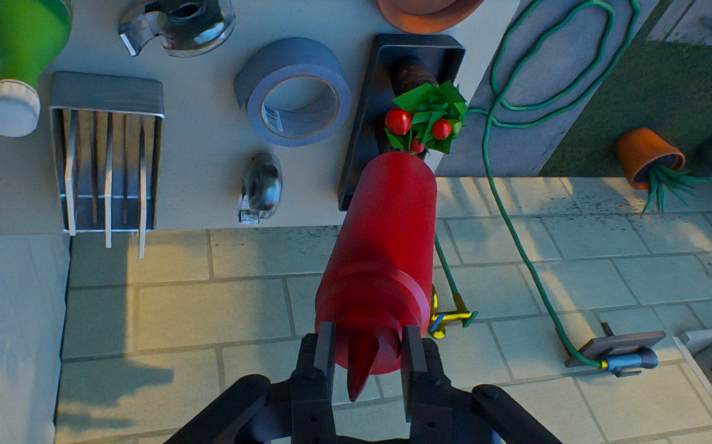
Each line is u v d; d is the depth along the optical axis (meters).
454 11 0.575
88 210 0.660
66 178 0.498
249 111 0.576
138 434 1.269
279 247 1.699
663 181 2.012
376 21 0.581
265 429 0.192
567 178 2.274
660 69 1.917
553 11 1.625
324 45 0.587
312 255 1.709
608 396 1.635
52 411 1.237
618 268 1.998
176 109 0.609
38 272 1.106
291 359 1.472
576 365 1.663
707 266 2.123
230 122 0.640
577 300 1.851
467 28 0.614
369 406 1.440
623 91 1.959
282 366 1.453
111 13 0.512
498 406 0.184
